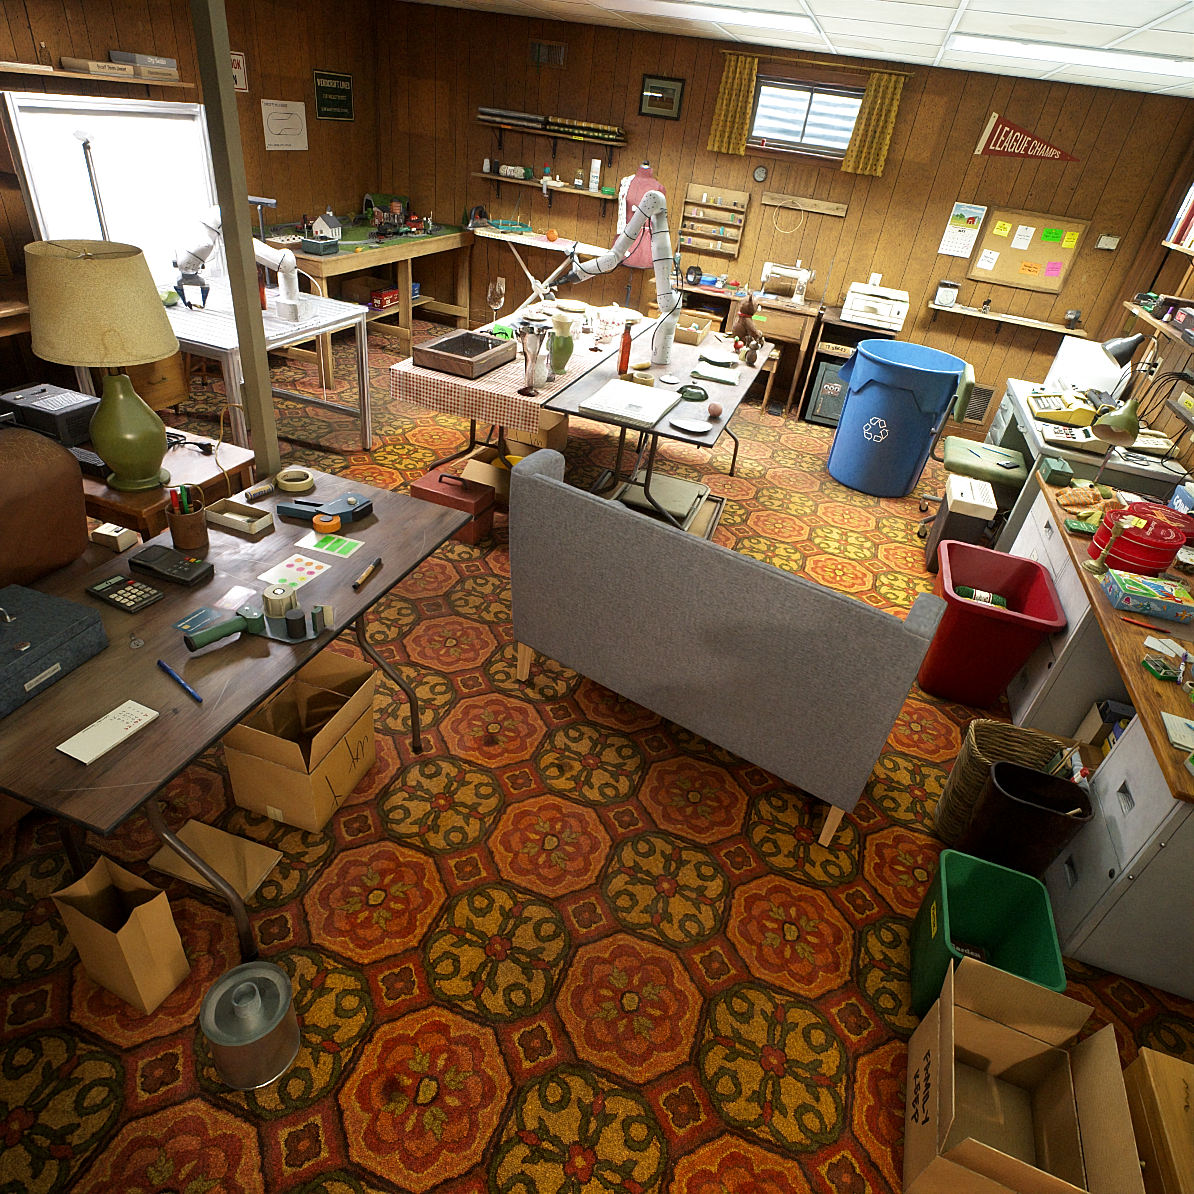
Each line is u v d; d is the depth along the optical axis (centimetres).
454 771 228.3
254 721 205.7
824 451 501.5
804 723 200.6
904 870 217.8
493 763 232.9
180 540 177.3
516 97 542.7
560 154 551.9
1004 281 499.4
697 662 211.6
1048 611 269.0
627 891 200.6
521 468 215.5
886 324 492.6
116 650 146.8
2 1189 133.9
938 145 476.9
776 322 517.1
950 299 503.4
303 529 193.5
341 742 202.9
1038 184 470.2
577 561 217.9
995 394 535.1
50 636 134.4
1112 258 476.3
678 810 226.3
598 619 226.2
